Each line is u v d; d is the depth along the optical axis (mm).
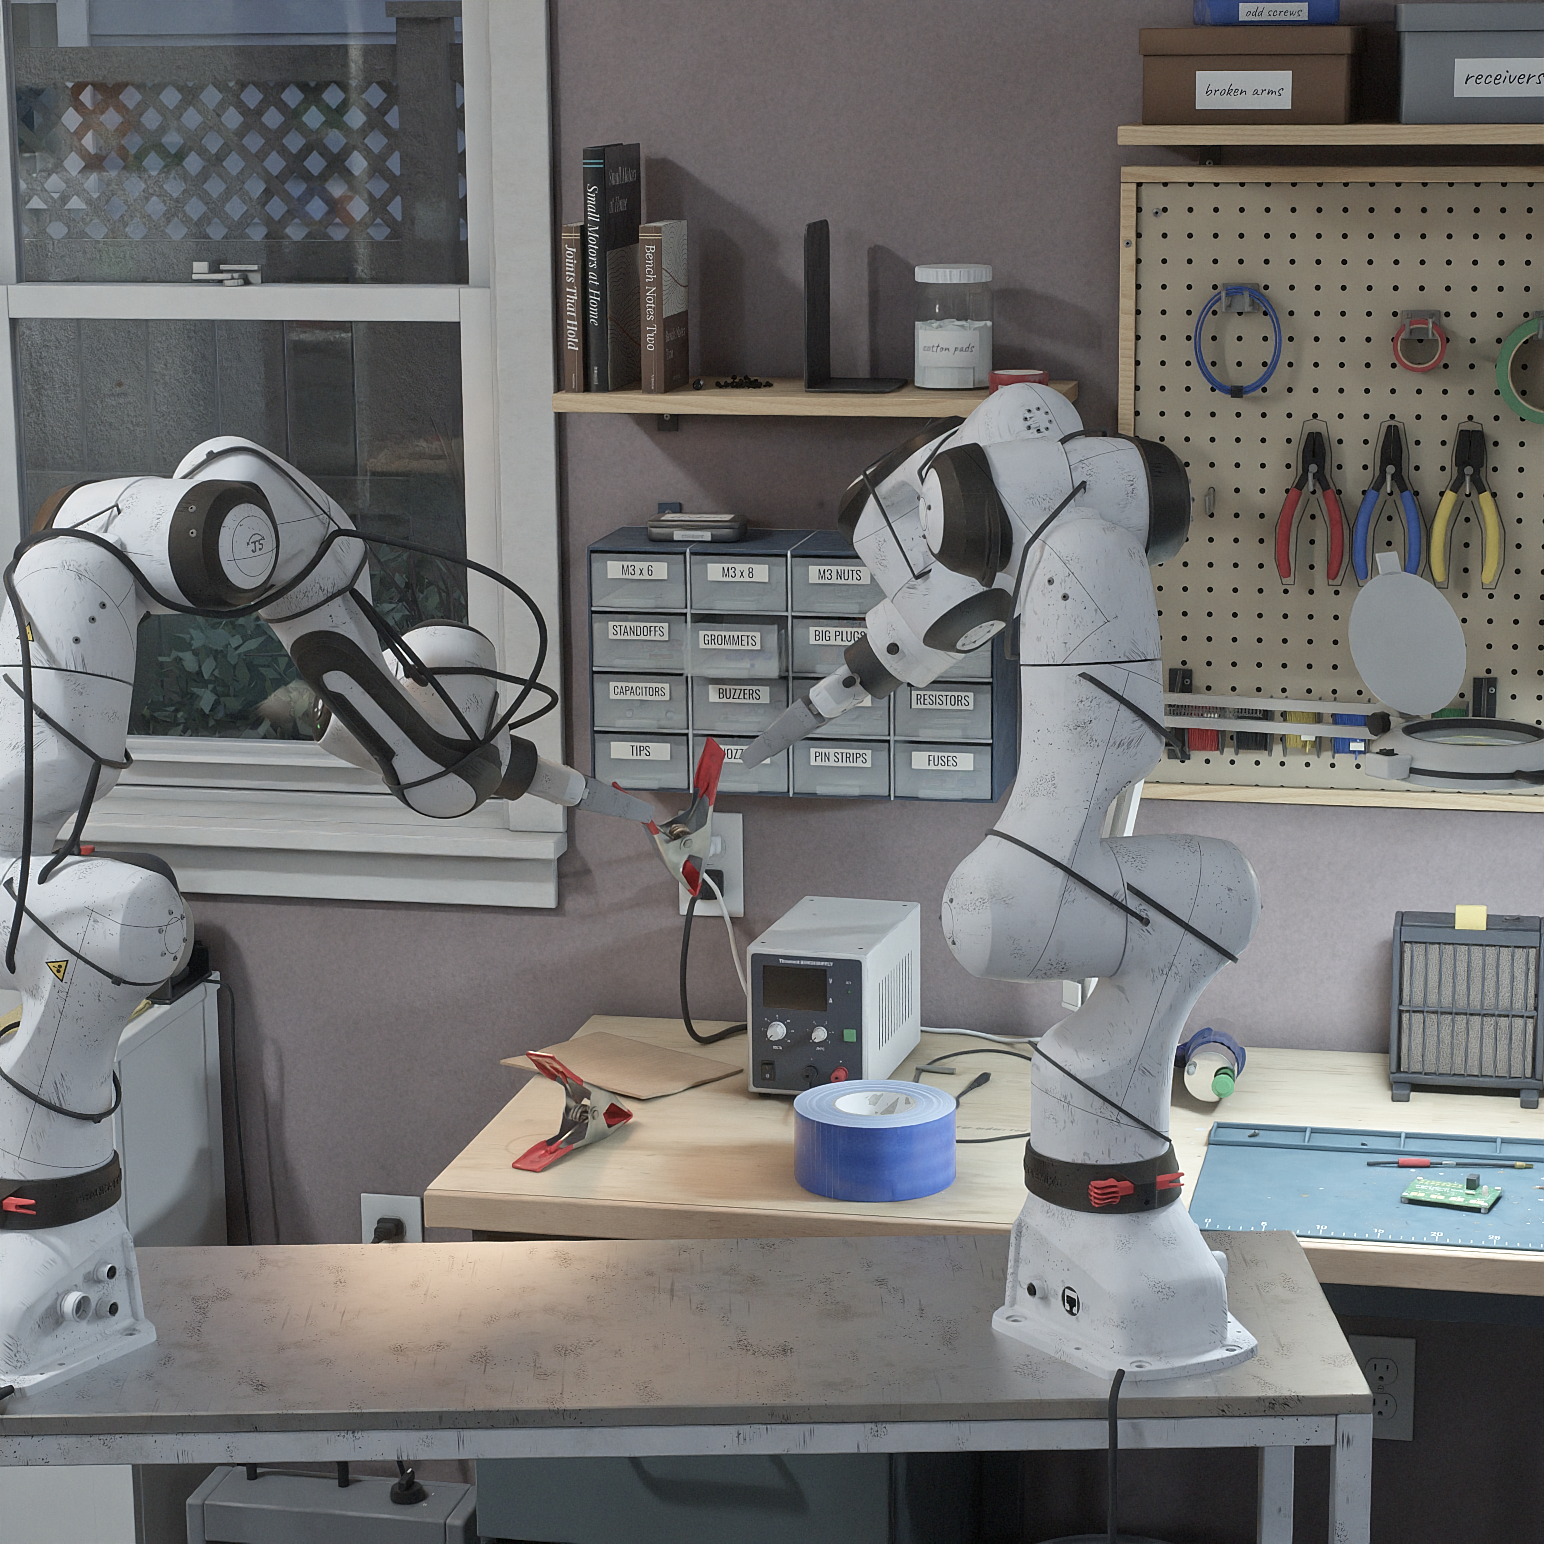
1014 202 3599
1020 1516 3780
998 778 3579
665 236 3512
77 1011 2732
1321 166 3501
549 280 3699
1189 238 3547
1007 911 2725
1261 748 3559
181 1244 3861
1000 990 3769
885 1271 2959
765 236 3659
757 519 3721
